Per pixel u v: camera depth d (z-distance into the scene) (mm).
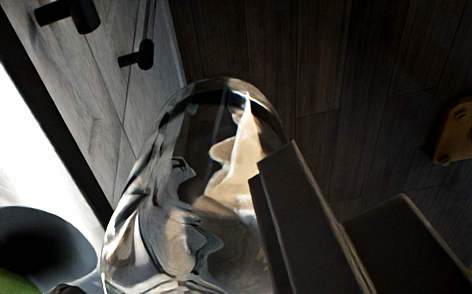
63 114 312
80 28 284
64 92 334
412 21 969
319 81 1116
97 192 303
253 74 1112
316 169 1390
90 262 357
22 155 253
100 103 396
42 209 298
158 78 725
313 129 1251
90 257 350
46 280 391
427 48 1020
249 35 1024
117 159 429
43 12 281
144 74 591
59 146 249
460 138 1203
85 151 347
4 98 218
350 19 975
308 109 1193
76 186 274
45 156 252
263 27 1005
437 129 1219
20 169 264
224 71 1111
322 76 1103
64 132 258
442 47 1015
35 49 293
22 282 349
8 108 223
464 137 1199
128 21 532
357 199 1501
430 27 977
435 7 940
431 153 1284
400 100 1147
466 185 1403
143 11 628
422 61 1048
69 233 321
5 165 262
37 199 288
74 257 351
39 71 281
